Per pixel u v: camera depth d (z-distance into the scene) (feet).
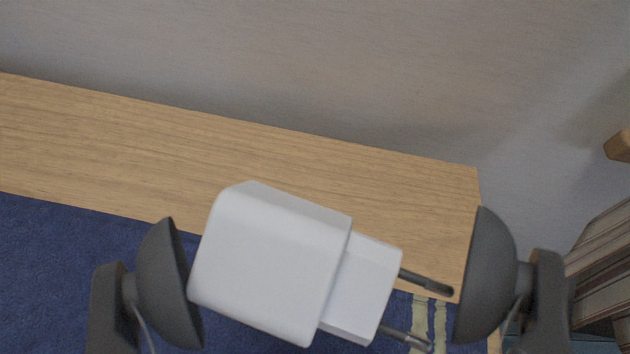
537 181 1.613
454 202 1.283
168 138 1.218
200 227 1.087
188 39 1.222
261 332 0.959
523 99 1.278
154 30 1.208
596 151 1.437
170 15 1.160
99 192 1.088
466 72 1.216
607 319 2.787
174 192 1.128
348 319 0.417
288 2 1.089
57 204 1.036
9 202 1.017
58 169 1.102
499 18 1.064
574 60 1.144
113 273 0.369
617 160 1.358
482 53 1.156
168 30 1.203
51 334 0.881
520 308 0.363
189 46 1.244
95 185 1.097
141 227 1.044
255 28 1.166
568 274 0.975
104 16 1.186
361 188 1.248
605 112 1.287
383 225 1.192
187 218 1.094
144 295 0.355
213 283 0.392
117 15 1.179
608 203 1.684
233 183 1.176
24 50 1.327
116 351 0.304
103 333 0.318
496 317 0.345
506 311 0.354
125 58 1.310
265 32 1.174
